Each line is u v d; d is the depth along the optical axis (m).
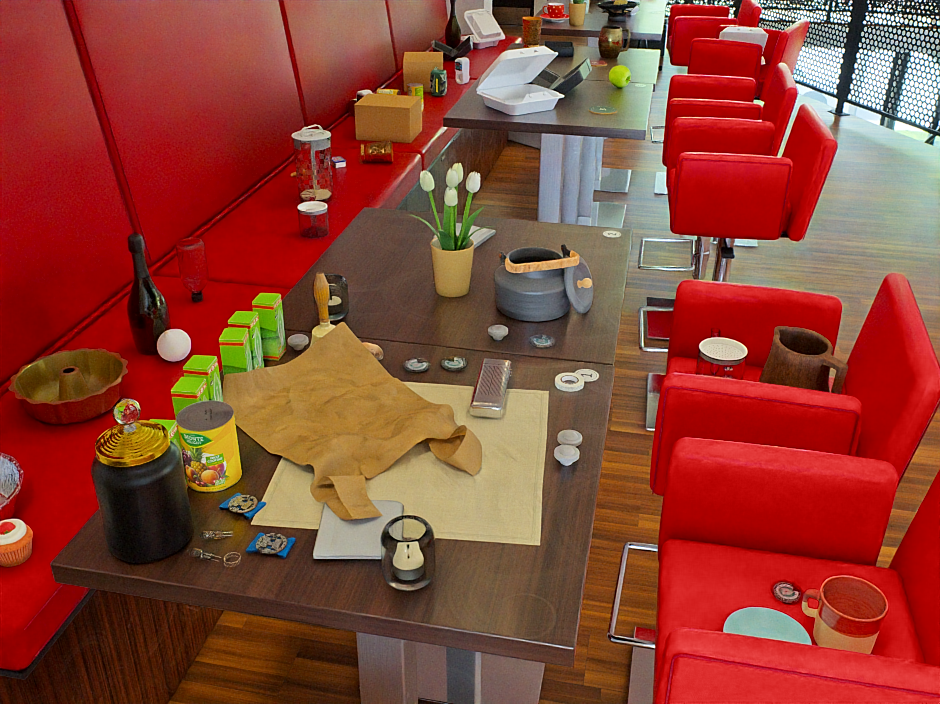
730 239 3.093
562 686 2.303
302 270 2.757
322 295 1.538
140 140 2.700
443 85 4.594
